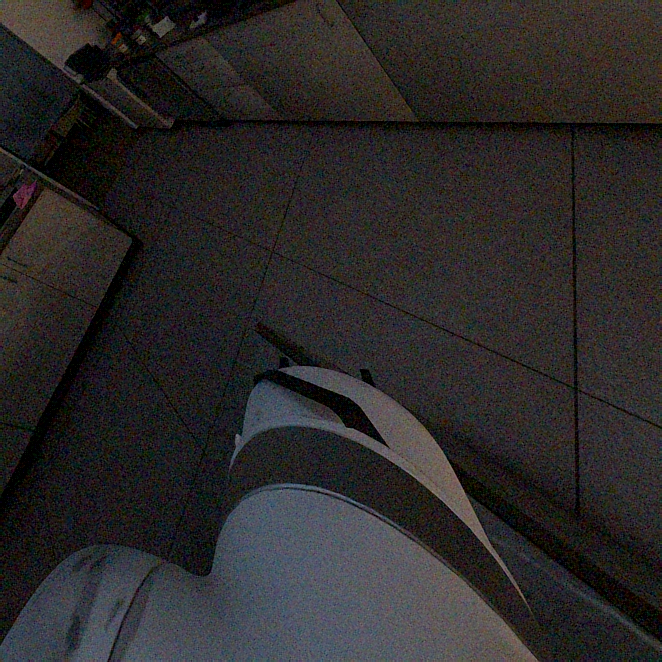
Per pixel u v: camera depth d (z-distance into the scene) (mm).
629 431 631
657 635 197
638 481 598
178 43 1601
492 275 891
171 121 2650
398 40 962
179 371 1397
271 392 131
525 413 726
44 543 1375
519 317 813
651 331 676
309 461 86
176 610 65
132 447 1346
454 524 76
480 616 60
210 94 1931
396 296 1014
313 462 85
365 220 1215
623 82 745
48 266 1794
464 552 70
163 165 2542
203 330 1431
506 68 861
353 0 930
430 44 918
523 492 420
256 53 1371
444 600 60
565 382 713
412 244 1065
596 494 618
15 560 1427
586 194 854
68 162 4467
